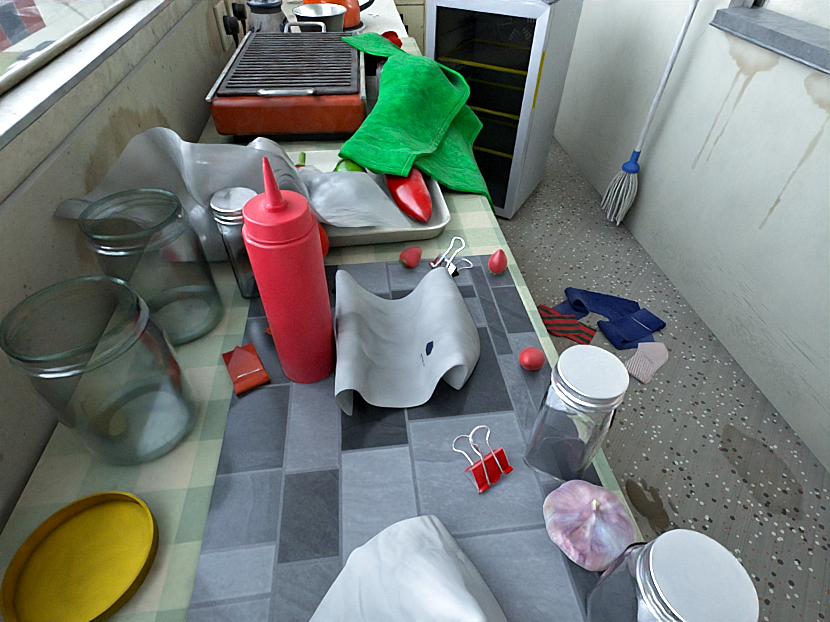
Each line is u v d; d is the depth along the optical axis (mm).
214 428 389
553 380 305
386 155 639
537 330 474
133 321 479
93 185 492
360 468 362
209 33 949
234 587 303
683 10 1692
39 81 497
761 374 1470
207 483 355
